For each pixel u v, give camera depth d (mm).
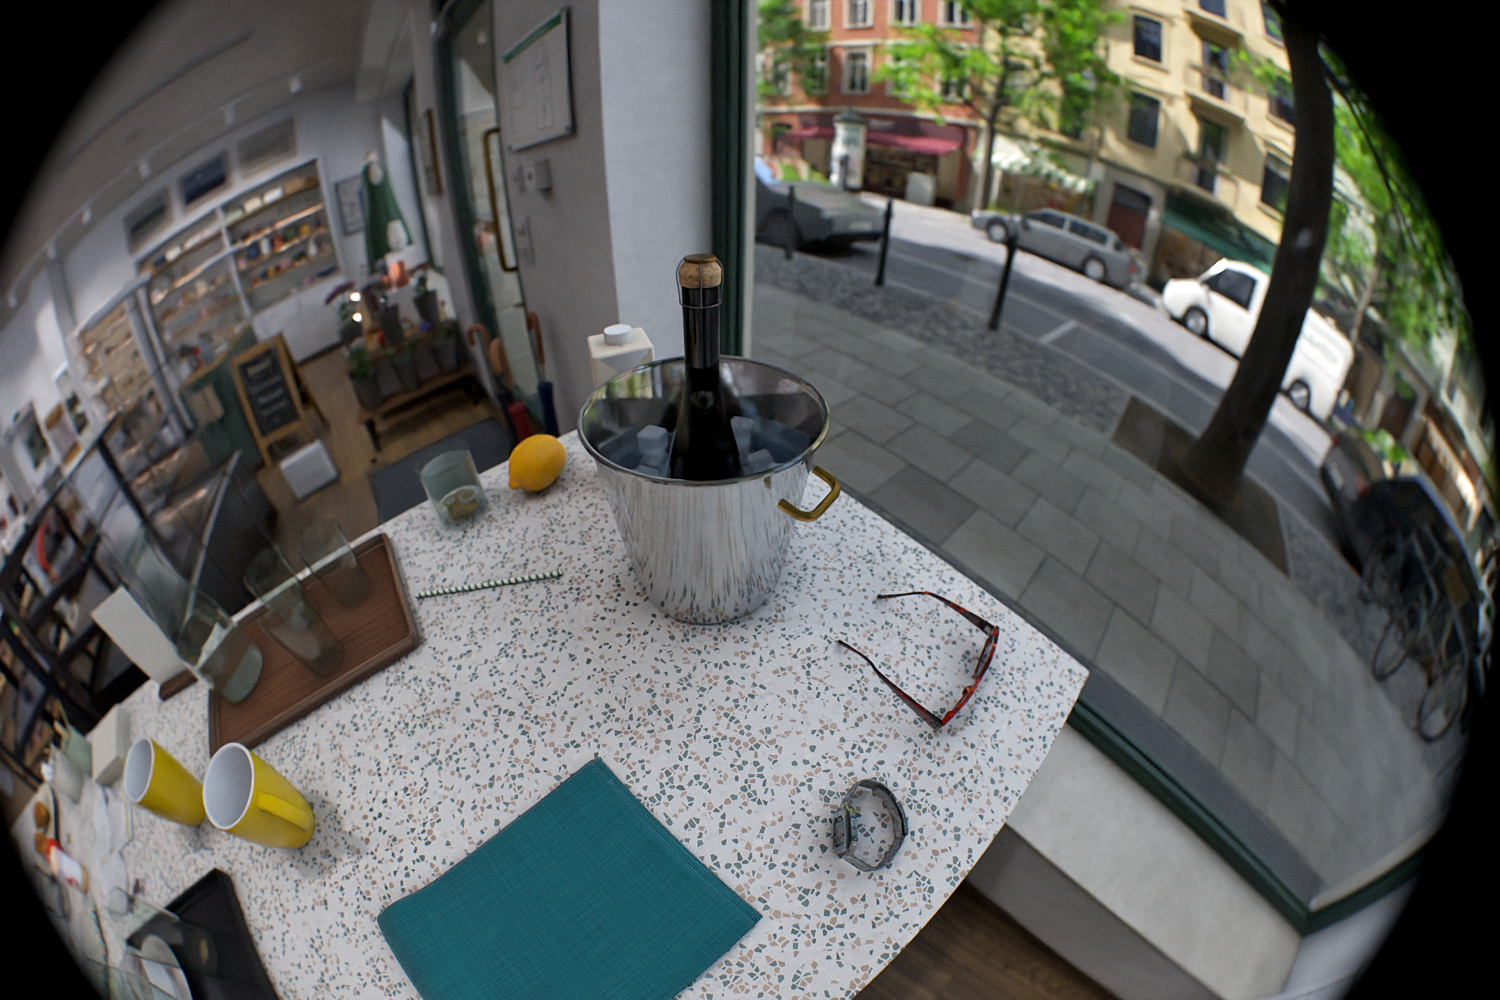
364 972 205
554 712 421
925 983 757
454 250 2016
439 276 3912
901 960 815
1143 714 800
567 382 1447
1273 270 1242
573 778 369
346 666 427
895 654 468
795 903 300
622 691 440
